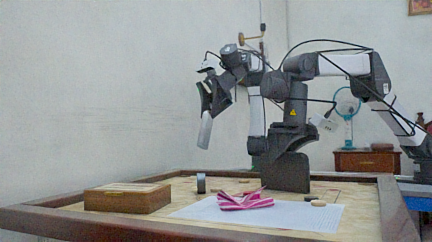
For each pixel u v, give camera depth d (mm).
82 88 936
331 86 3148
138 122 1155
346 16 3113
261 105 1387
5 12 743
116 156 1047
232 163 1898
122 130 1079
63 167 866
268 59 2551
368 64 961
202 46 1627
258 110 1385
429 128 2690
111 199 698
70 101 897
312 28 3243
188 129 1465
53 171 838
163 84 1305
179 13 1443
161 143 1274
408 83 2875
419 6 2845
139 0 1192
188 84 1484
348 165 2640
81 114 929
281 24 3147
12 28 757
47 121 829
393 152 2498
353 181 982
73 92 907
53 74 852
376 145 2617
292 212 660
